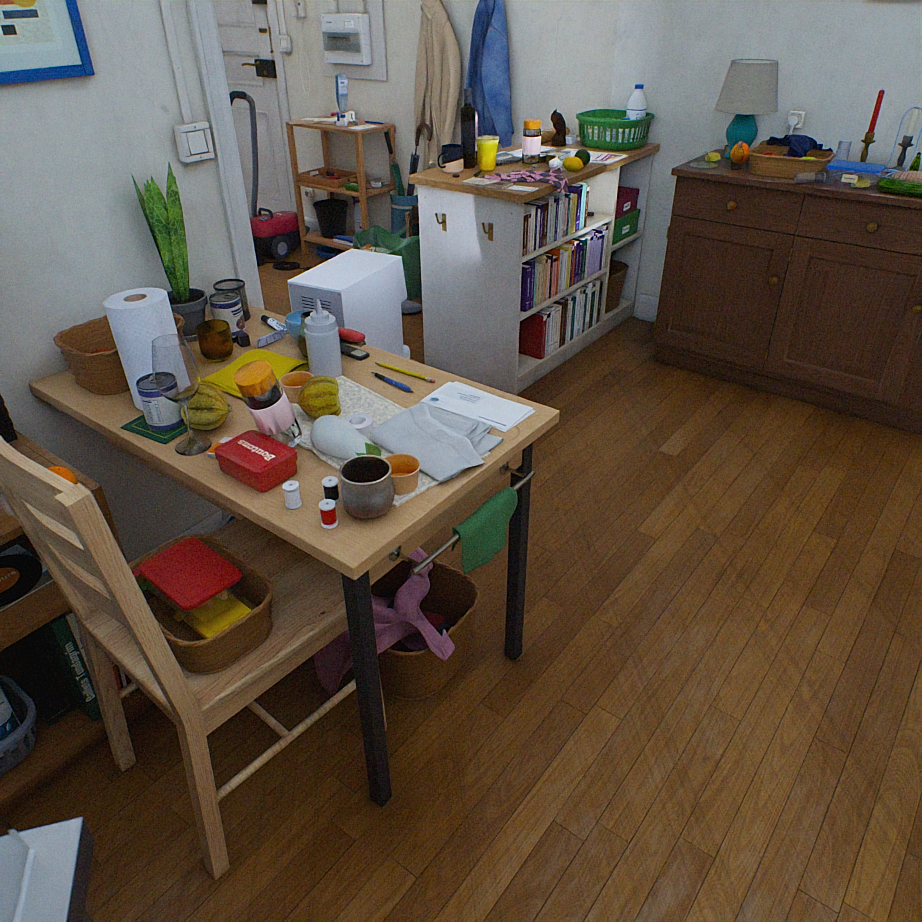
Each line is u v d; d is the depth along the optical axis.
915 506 2.465
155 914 1.423
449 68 3.765
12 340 1.639
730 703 1.813
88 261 1.715
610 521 2.422
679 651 1.954
